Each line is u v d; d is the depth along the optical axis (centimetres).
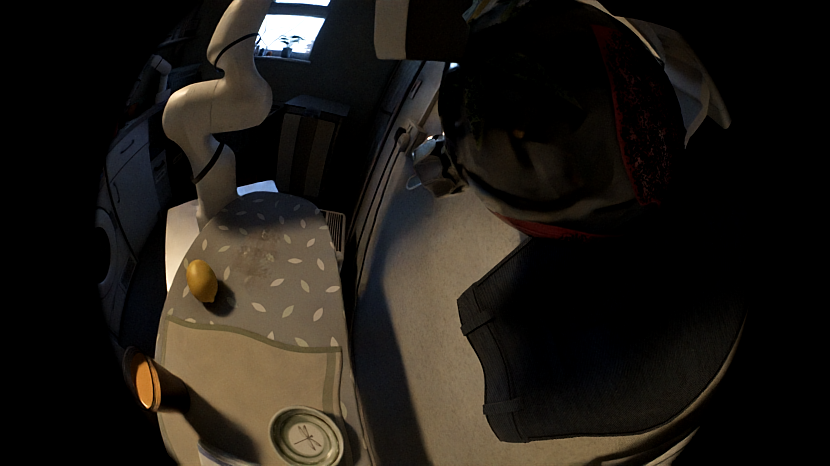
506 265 14.1
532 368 10.7
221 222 27.0
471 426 22.4
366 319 75.0
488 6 30.6
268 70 90.6
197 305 16.3
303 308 27.5
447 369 30.4
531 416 8.9
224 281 21.8
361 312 82.8
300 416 15.7
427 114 52.3
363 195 113.1
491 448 17.9
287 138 95.9
